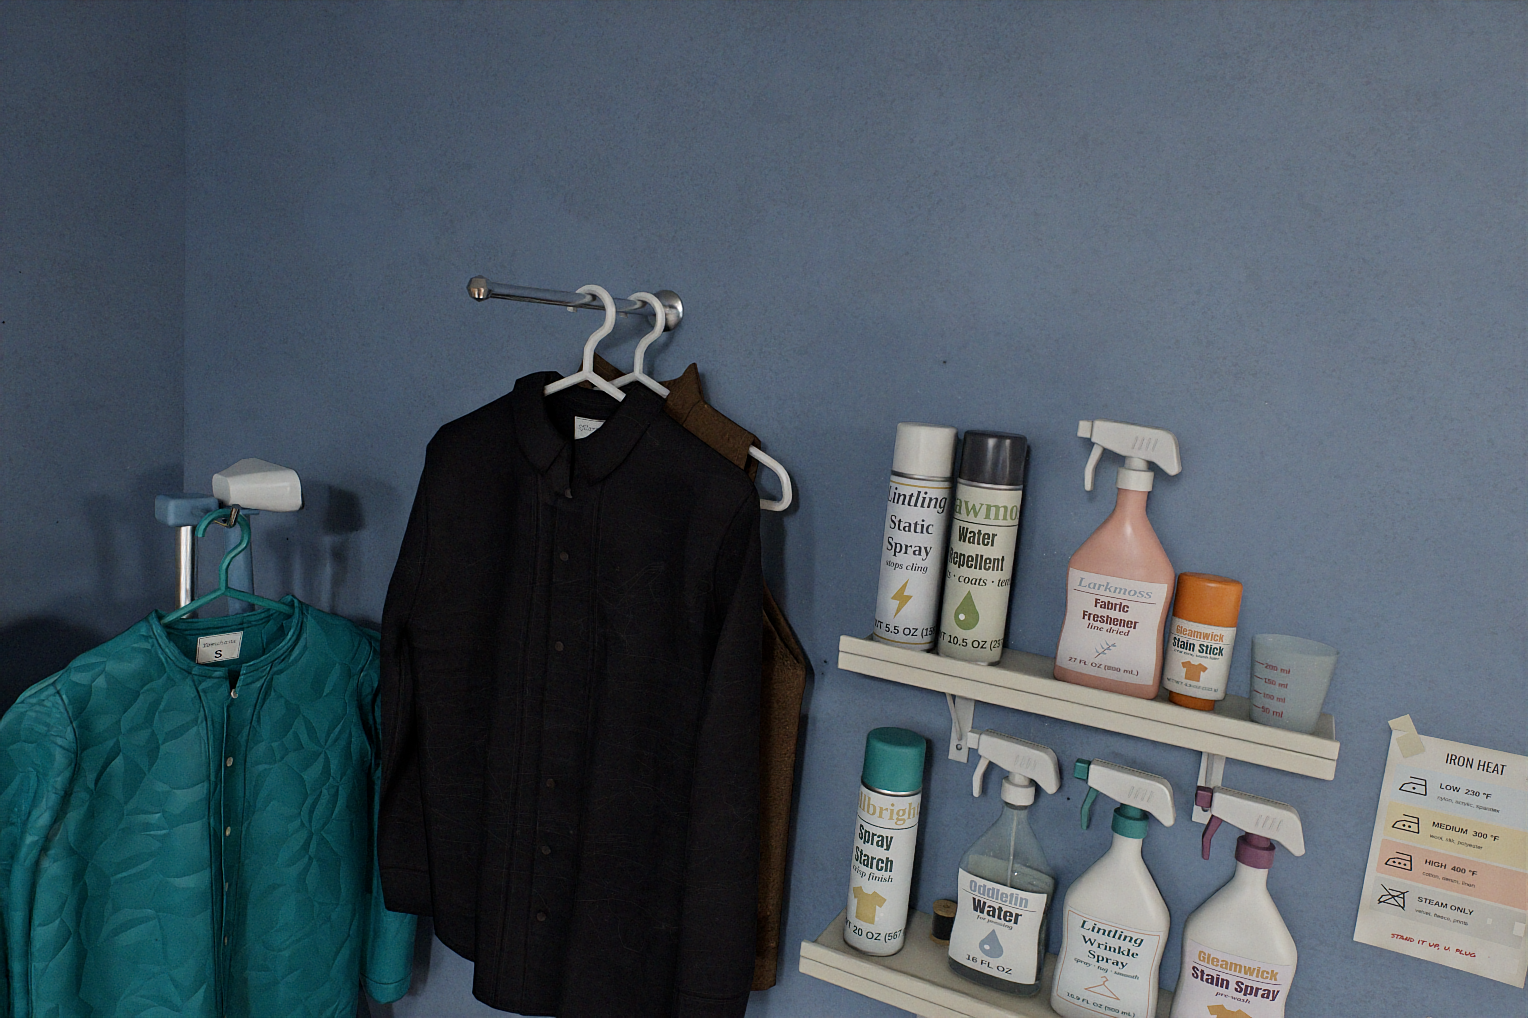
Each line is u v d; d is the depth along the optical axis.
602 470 1.194
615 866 1.272
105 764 1.209
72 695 1.168
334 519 1.639
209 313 1.714
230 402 1.714
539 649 1.276
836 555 1.281
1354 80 1.002
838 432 1.264
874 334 1.232
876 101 1.203
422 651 1.329
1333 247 1.023
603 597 1.227
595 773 1.248
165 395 1.732
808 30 1.230
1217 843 1.125
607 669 1.231
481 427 1.279
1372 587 1.038
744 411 1.315
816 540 1.290
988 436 1.082
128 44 1.598
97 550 1.672
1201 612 1.024
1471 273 0.978
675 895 1.221
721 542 1.161
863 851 1.165
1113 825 1.066
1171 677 1.047
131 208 1.639
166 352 1.723
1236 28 1.040
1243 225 1.055
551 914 1.325
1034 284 1.148
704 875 1.171
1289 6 1.019
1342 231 1.019
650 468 1.181
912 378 1.218
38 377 1.557
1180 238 1.081
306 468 1.654
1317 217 1.027
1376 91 0.995
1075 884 1.088
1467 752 1.016
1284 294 1.045
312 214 1.595
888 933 1.170
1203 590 1.021
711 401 1.334
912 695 1.257
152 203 1.666
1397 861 1.051
